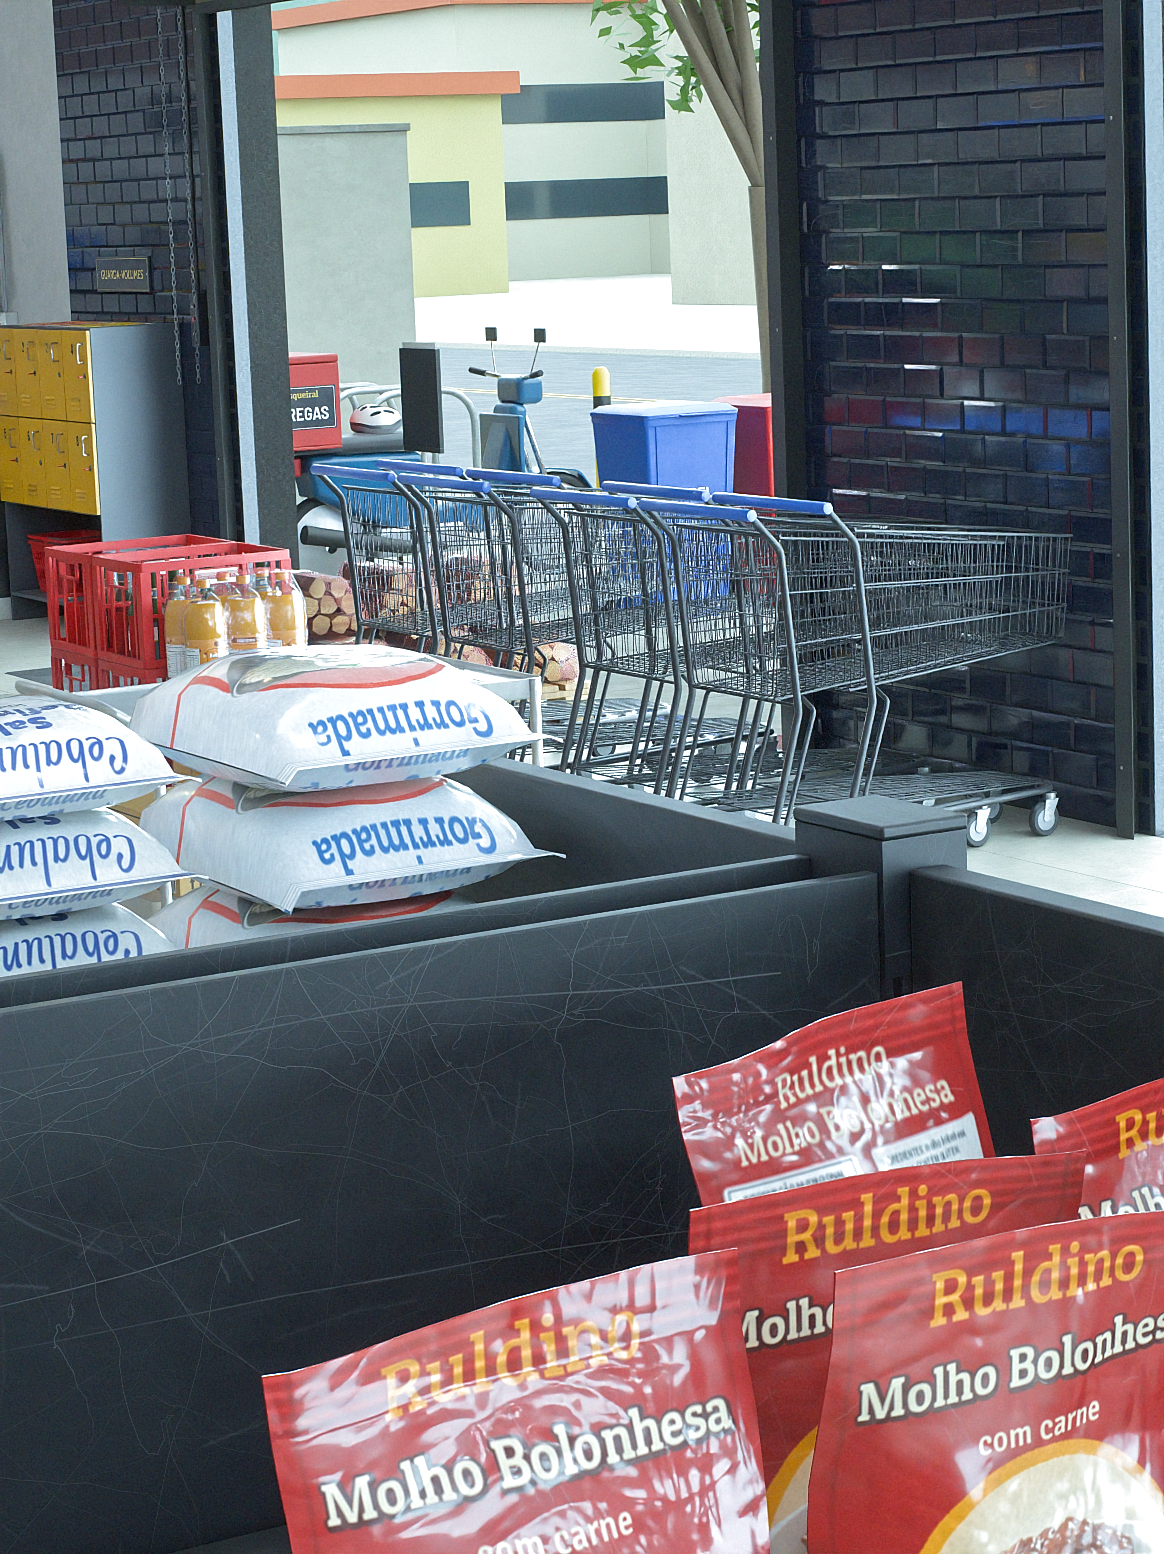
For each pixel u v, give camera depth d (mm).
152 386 15082
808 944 1319
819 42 10709
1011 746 10285
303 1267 1224
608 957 1273
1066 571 9713
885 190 10494
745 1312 949
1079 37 9618
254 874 1508
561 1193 1276
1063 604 9777
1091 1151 1043
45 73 16114
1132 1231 929
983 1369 906
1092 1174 1041
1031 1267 908
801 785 9705
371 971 1224
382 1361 847
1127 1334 937
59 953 1463
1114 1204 1042
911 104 10329
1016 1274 906
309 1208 1222
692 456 15011
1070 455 9874
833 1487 900
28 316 16645
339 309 21802
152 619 8222
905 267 10456
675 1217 1303
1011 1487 913
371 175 21801
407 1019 1233
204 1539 1217
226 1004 1196
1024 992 1278
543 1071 1265
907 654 9714
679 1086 1100
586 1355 875
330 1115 1222
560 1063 1268
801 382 10993
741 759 10241
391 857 1508
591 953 1269
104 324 15330
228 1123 1202
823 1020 1142
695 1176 1098
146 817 1614
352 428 16332
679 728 10959
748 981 1307
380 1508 840
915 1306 890
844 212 10693
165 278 15185
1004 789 10332
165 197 15085
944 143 10212
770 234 10923
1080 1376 923
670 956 1287
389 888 1516
